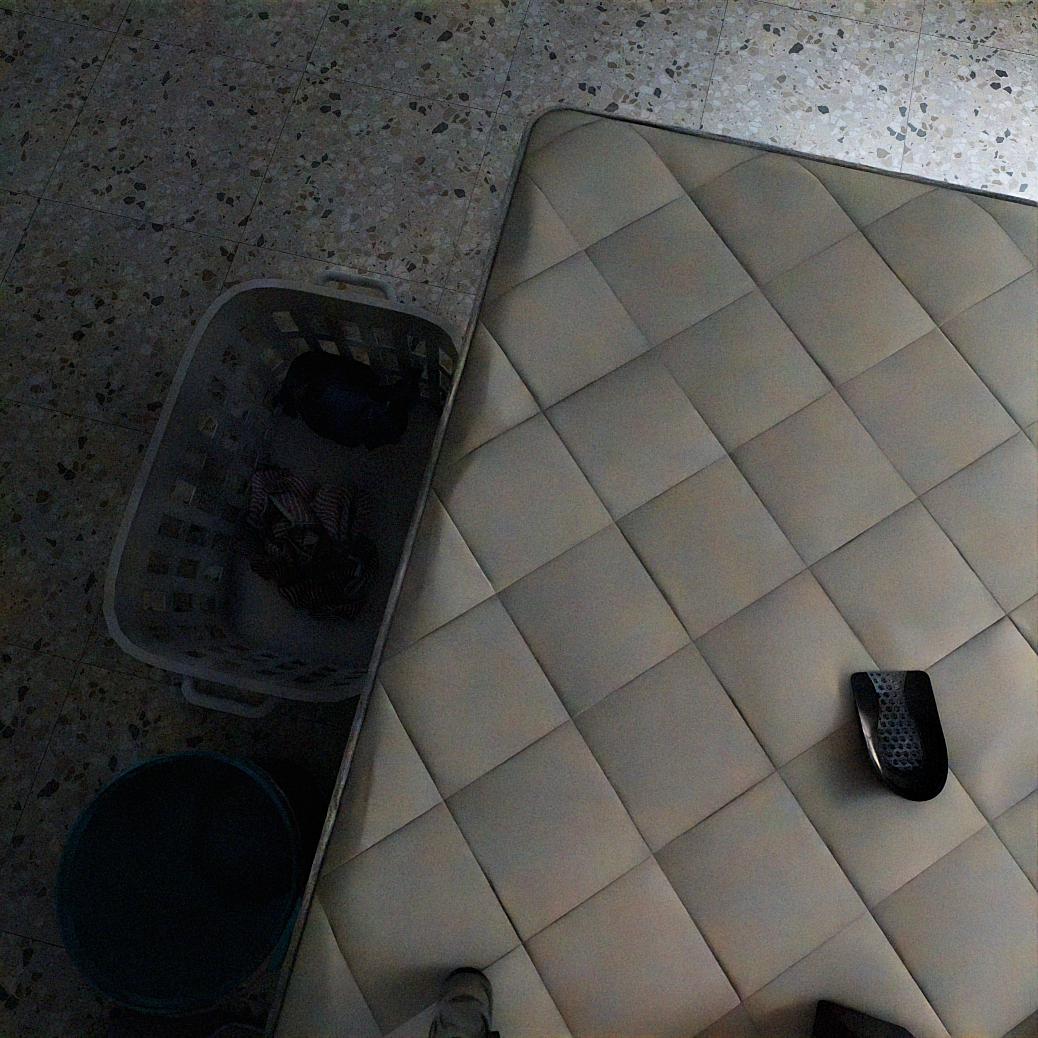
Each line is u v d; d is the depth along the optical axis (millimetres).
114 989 774
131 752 1076
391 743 533
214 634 1117
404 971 497
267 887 1029
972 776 530
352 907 507
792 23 1398
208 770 1001
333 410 990
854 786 528
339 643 1111
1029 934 505
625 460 585
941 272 627
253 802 1056
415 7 1401
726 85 1363
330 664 1098
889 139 1338
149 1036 946
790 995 496
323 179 1309
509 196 654
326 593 1070
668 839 518
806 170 653
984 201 650
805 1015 493
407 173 1314
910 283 624
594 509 575
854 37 1391
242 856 1039
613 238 633
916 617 557
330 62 1370
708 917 507
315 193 1302
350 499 996
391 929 503
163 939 877
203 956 866
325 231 1284
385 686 548
